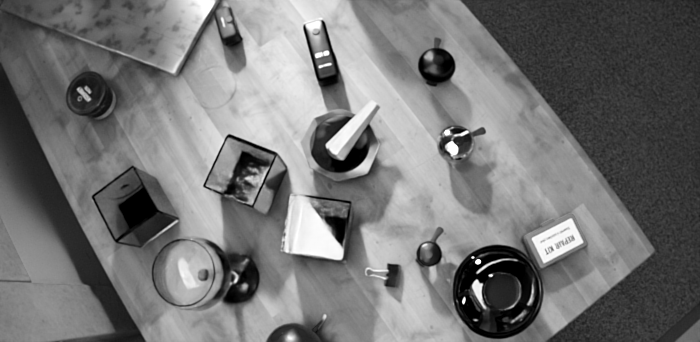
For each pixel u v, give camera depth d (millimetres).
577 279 675
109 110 728
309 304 685
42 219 815
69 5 753
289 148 716
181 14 739
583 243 657
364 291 685
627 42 1553
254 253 698
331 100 723
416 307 679
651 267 1450
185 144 724
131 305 695
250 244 700
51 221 842
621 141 1508
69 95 694
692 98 1518
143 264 702
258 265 695
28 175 854
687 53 1541
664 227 1465
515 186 696
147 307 693
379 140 712
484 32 729
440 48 675
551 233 660
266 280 692
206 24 750
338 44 735
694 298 1430
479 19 1582
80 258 867
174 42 732
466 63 723
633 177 1491
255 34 744
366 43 734
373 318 679
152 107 735
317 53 690
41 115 743
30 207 797
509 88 716
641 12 1567
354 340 676
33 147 939
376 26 737
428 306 678
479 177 699
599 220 684
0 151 802
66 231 876
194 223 707
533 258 665
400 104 718
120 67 747
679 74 1531
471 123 710
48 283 681
